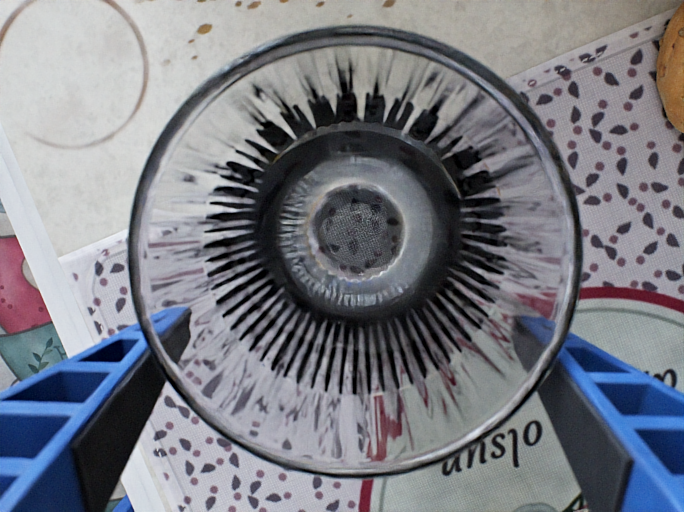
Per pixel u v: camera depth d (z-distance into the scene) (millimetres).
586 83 229
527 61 231
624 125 230
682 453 78
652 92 228
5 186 256
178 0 235
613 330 237
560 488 243
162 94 238
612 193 232
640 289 235
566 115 230
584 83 229
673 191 231
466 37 231
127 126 240
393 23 232
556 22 229
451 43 231
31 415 79
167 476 249
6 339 1026
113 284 244
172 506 250
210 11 235
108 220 243
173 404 246
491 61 231
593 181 232
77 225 244
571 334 107
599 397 84
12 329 1024
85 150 241
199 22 235
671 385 237
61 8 237
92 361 98
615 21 228
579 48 228
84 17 237
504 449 242
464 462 244
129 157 241
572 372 92
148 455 249
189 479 249
